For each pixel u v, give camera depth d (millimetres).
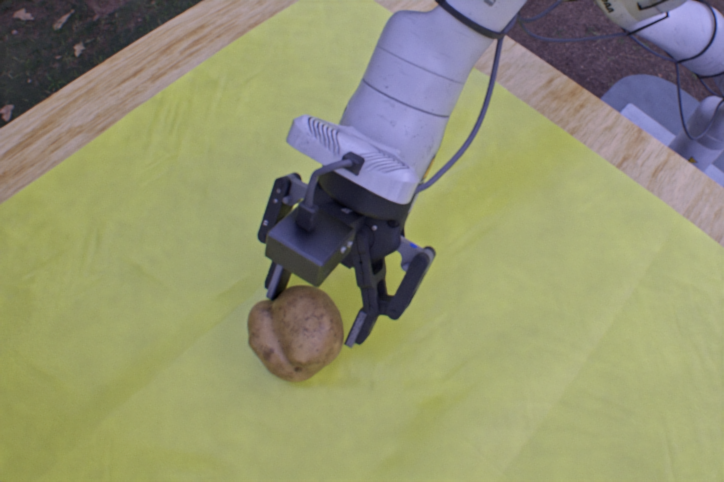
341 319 416
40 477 344
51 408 376
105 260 454
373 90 361
